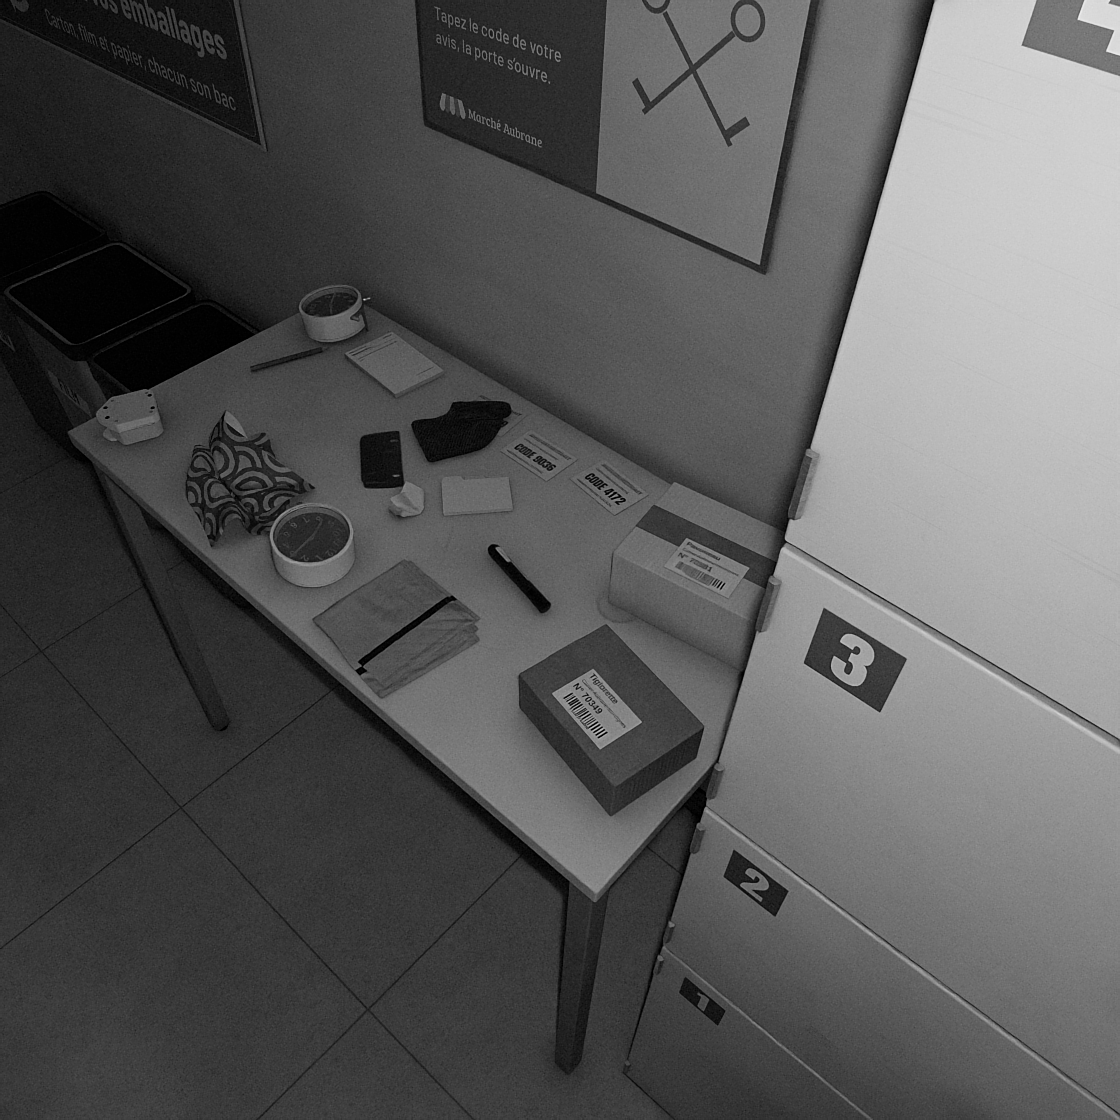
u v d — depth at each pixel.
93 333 2.382
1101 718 0.497
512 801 1.057
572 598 1.262
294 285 1.911
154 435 1.449
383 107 1.421
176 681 2.172
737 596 1.142
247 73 1.601
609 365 1.401
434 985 1.733
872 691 0.611
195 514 1.346
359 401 1.531
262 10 1.487
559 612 1.245
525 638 1.214
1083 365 0.402
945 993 0.750
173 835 1.914
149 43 1.764
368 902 1.836
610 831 1.036
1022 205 0.382
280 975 1.734
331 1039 1.661
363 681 1.161
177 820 1.937
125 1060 1.620
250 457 1.384
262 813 1.956
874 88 0.910
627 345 1.351
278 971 1.739
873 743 0.640
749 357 1.211
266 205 1.813
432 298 1.611
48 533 2.476
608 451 1.466
